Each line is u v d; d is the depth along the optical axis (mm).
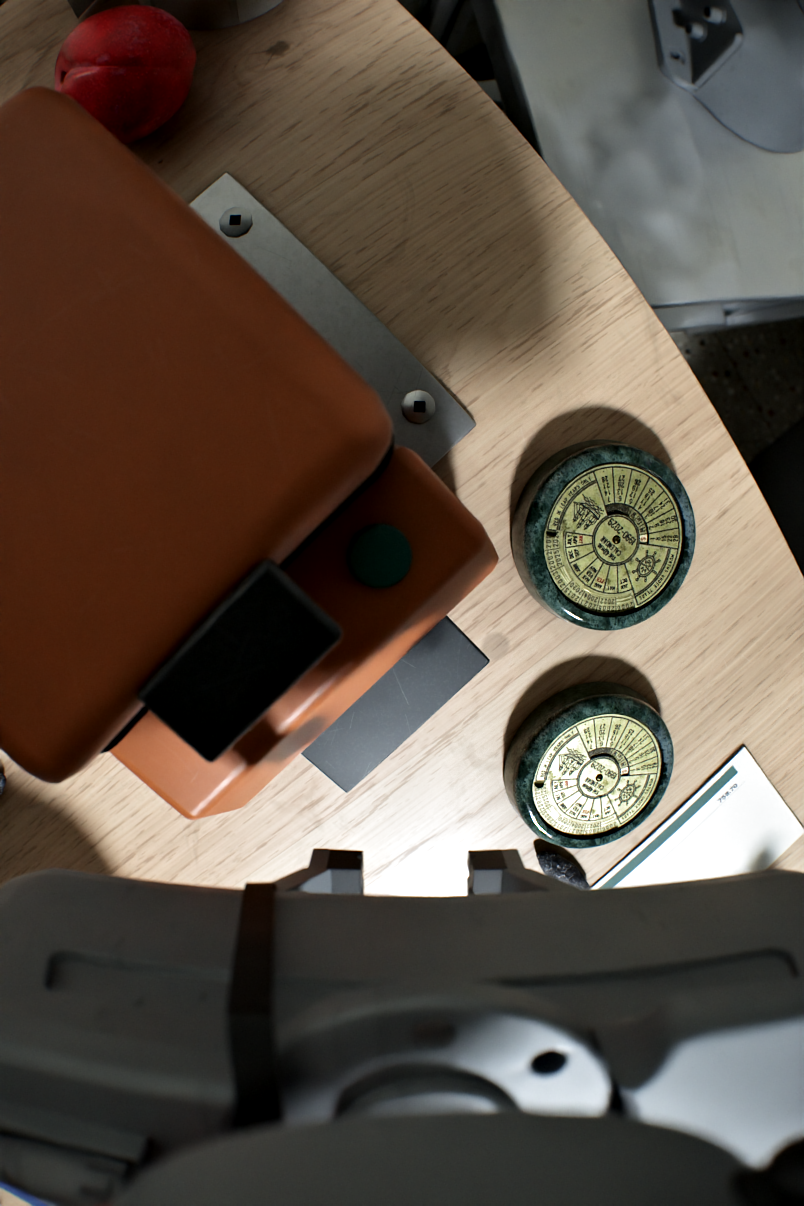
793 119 385
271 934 124
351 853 199
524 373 270
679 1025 89
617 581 278
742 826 338
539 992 119
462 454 274
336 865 190
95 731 153
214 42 216
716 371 1037
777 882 150
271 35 219
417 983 98
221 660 152
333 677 202
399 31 226
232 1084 87
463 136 243
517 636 295
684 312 870
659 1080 87
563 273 262
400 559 193
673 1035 88
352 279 252
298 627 153
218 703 155
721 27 350
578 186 428
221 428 140
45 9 194
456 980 99
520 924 141
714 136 428
